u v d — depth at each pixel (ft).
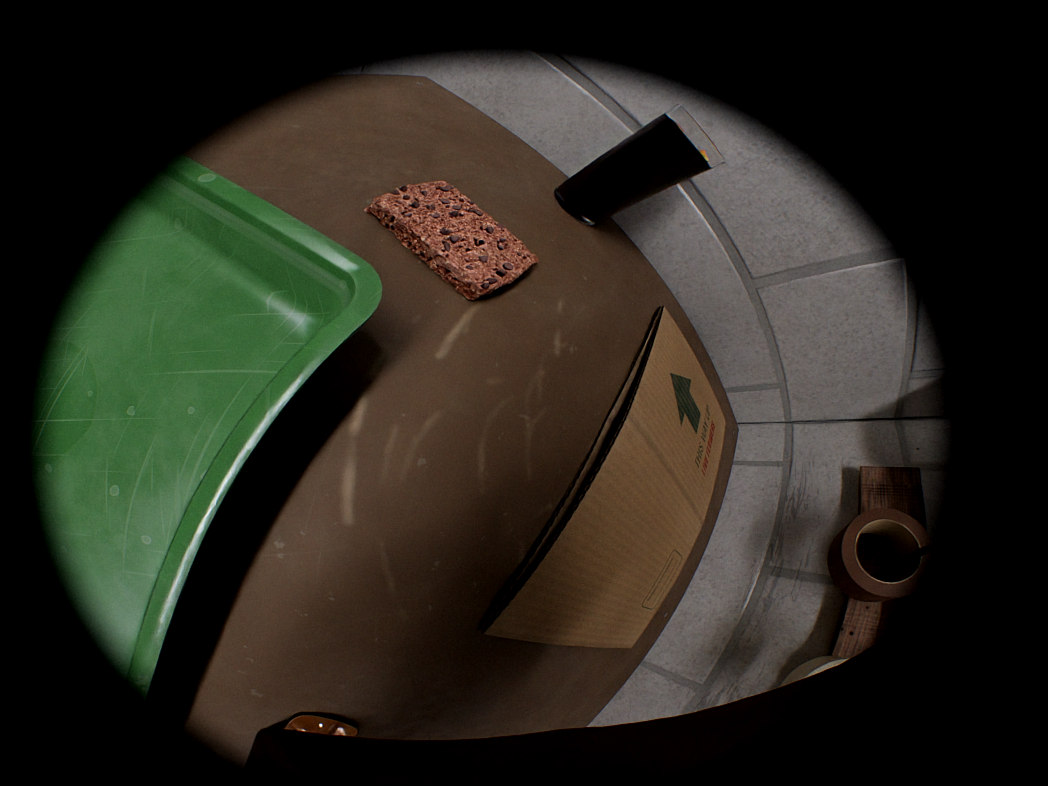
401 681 0.404
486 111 0.529
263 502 0.327
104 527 0.174
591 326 0.670
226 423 0.292
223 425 0.290
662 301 0.922
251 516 0.316
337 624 0.363
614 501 0.606
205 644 0.235
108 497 0.183
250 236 0.214
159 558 0.219
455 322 0.483
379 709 0.369
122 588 0.173
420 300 0.449
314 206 0.327
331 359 0.380
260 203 0.182
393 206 0.363
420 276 0.446
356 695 0.352
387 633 0.405
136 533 0.204
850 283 0.456
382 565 0.414
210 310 0.263
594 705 0.768
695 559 1.078
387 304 0.420
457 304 0.485
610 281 0.738
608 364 0.696
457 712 0.459
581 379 0.640
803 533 0.812
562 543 0.532
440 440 0.470
